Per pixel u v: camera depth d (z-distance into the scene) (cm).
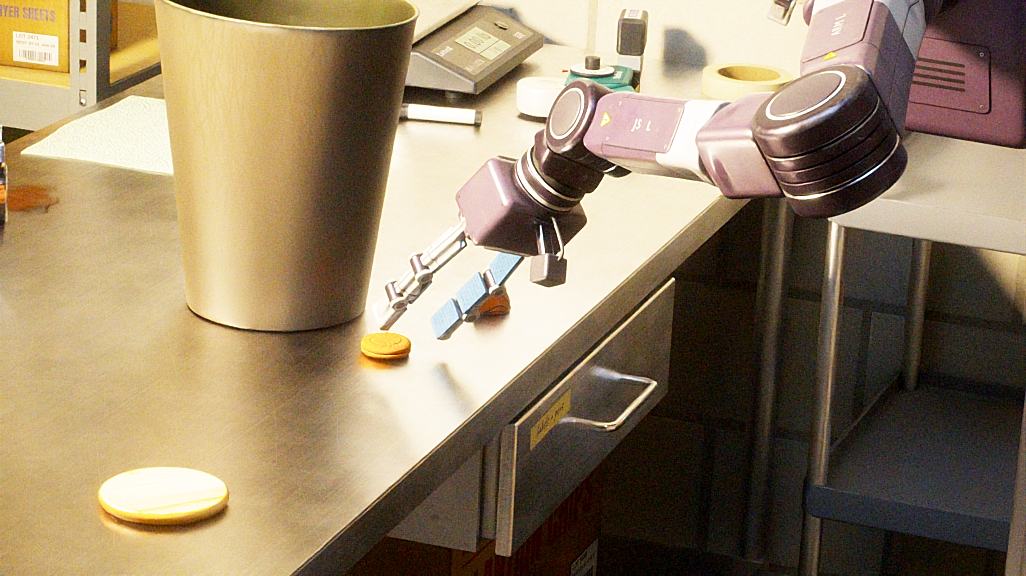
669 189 316.0
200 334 261.1
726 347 385.0
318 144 255.5
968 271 371.7
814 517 334.9
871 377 380.0
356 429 240.9
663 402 390.2
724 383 386.6
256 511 222.8
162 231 289.9
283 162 255.9
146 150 317.6
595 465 283.3
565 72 364.1
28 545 214.0
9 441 233.5
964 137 260.3
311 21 272.0
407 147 325.7
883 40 224.5
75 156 313.3
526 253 250.1
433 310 271.6
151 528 218.4
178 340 259.2
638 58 362.2
